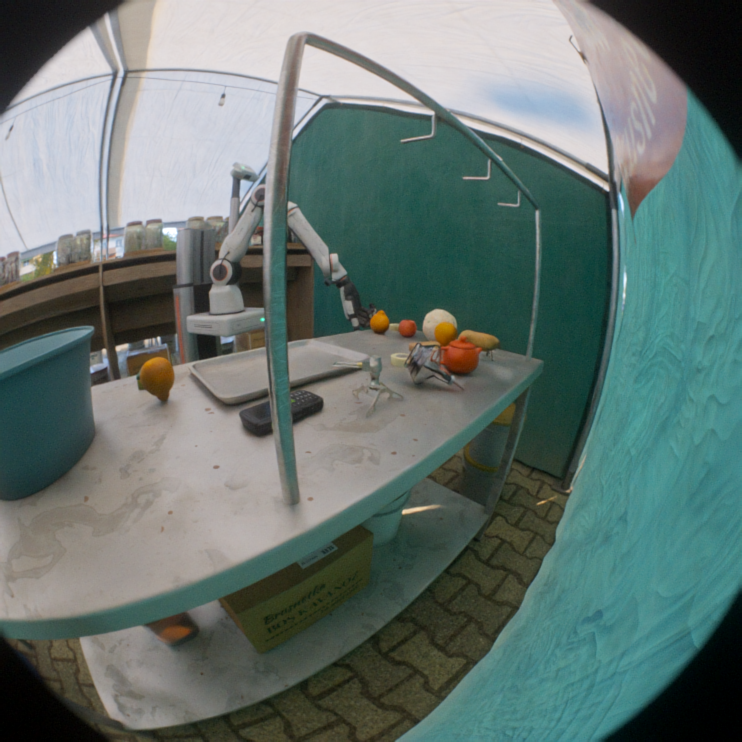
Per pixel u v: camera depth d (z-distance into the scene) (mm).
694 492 90
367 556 660
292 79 141
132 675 241
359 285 2245
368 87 1295
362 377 623
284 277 204
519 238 1276
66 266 1011
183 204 2913
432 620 719
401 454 359
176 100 1291
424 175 1586
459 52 460
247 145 2339
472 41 360
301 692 450
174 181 2384
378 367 466
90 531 170
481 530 1027
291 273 2408
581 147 699
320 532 250
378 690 468
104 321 1292
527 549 960
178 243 1065
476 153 1284
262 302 2540
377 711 390
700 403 120
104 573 135
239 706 287
